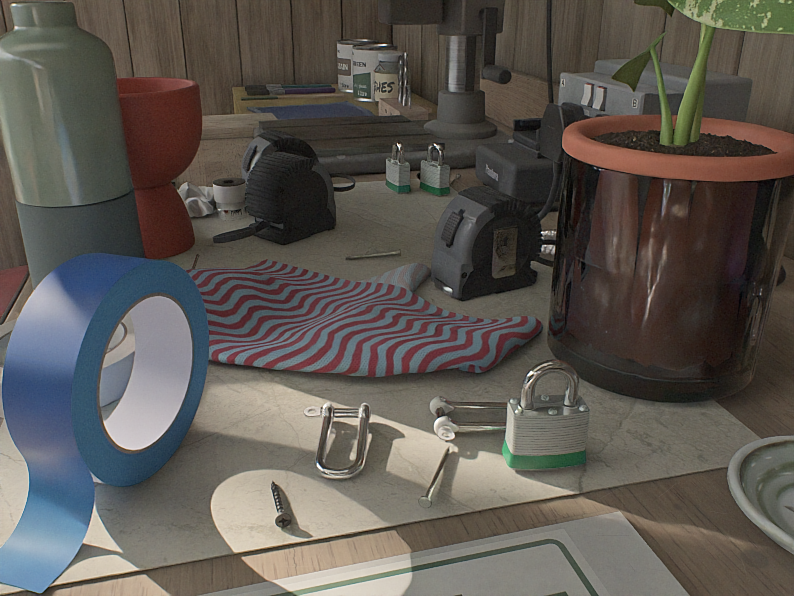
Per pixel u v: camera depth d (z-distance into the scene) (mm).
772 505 344
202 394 448
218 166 995
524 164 799
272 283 575
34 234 533
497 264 580
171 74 1973
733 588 309
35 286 558
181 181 921
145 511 350
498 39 1348
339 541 334
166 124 605
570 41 1085
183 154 632
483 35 938
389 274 603
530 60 1225
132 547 328
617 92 608
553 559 319
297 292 584
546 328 534
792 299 588
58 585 309
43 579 310
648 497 363
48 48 485
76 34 503
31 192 519
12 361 315
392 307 539
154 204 649
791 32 326
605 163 402
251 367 480
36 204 522
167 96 598
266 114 1270
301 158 689
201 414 428
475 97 1038
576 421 368
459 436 408
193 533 336
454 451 395
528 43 1226
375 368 457
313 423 420
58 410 309
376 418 424
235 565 320
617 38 963
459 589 304
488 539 331
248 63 2012
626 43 944
